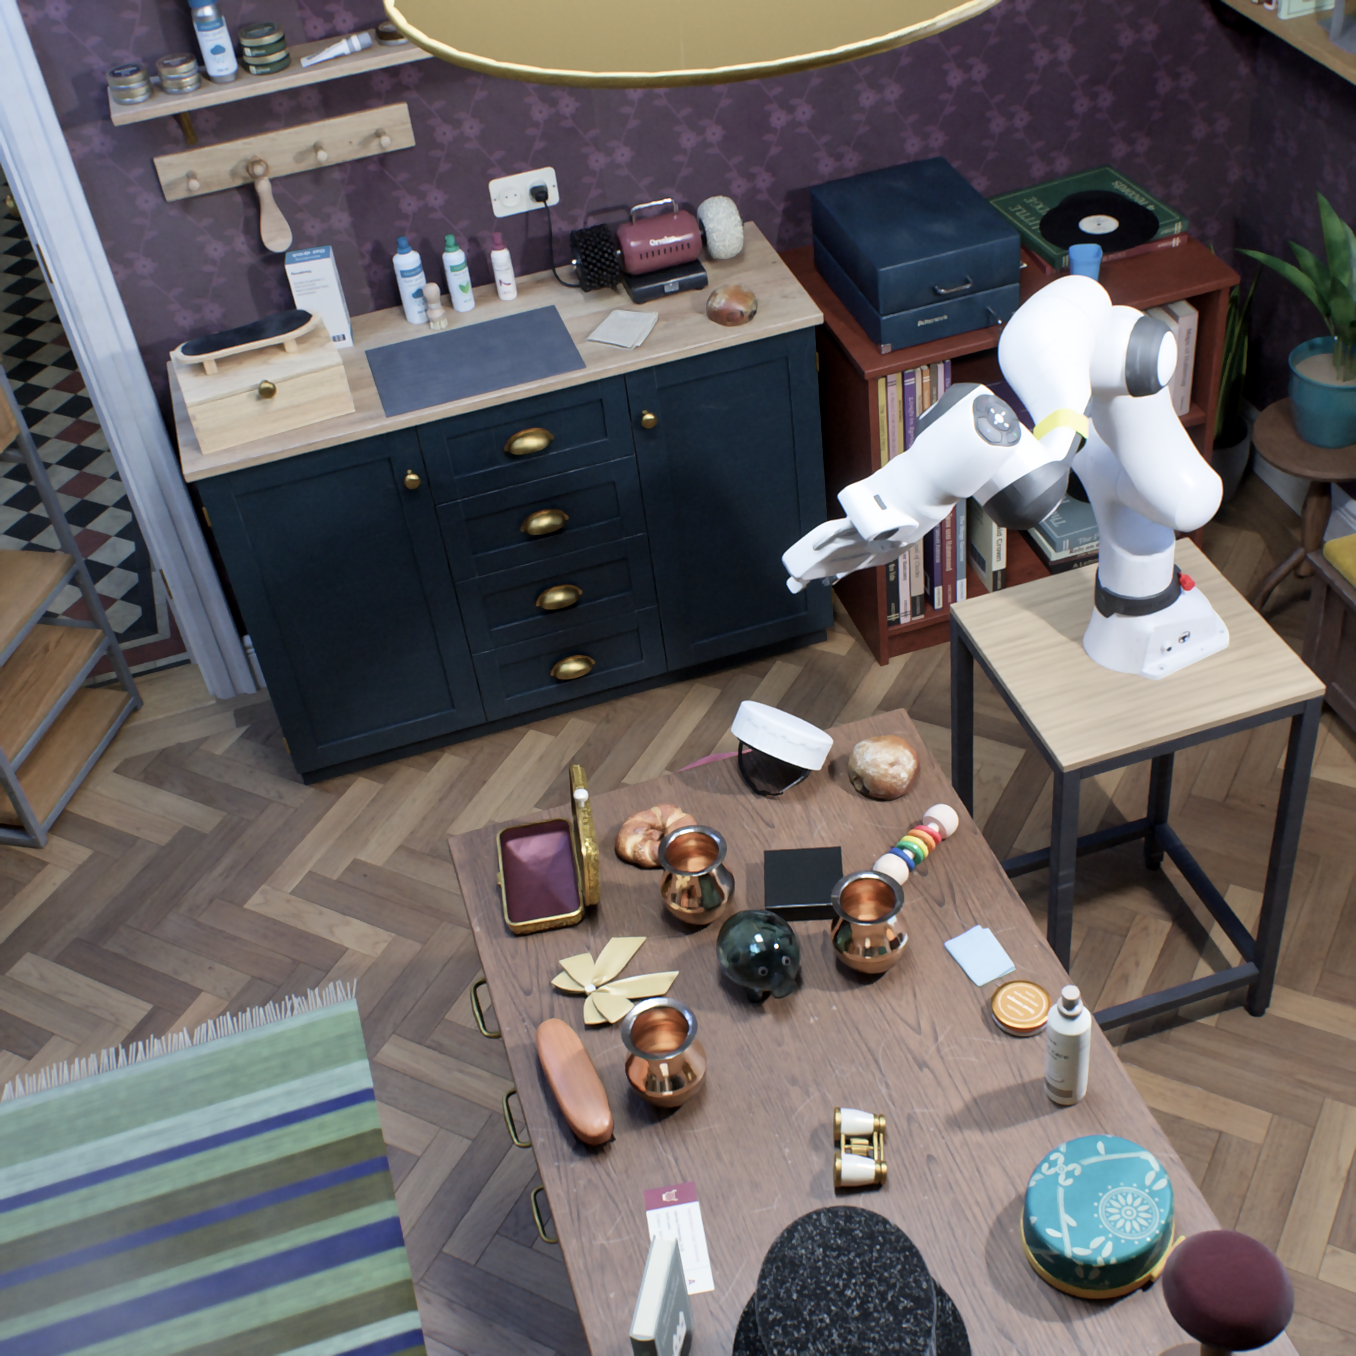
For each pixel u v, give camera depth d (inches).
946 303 138.69
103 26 127.93
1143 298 142.35
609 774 153.13
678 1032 85.19
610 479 143.08
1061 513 161.10
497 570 145.45
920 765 99.71
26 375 217.87
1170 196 163.05
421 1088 130.25
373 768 157.04
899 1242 71.34
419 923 142.54
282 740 161.24
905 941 87.49
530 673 153.55
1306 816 140.68
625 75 42.41
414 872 146.88
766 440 145.46
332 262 138.47
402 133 138.32
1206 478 98.63
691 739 155.32
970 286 136.72
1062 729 105.99
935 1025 86.16
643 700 159.89
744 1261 77.78
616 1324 76.20
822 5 41.77
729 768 101.23
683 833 91.45
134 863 151.34
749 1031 87.13
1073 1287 74.37
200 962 141.99
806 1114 83.15
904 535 78.29
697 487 146.41
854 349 141.37
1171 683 107.95
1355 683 140.00
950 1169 80.10
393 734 153.01
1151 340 88.59
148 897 148.16
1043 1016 84.88
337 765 155.93
